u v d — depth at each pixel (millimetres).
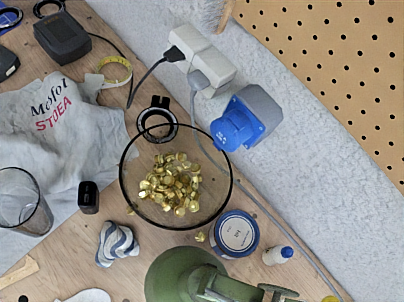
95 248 500
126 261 504
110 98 635
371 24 262
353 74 309
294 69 368
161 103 655
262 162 569
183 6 486
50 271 461
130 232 499
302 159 482
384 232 422
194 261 417
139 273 501
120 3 628
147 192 521
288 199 571
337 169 434
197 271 359
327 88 346
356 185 420
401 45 250
